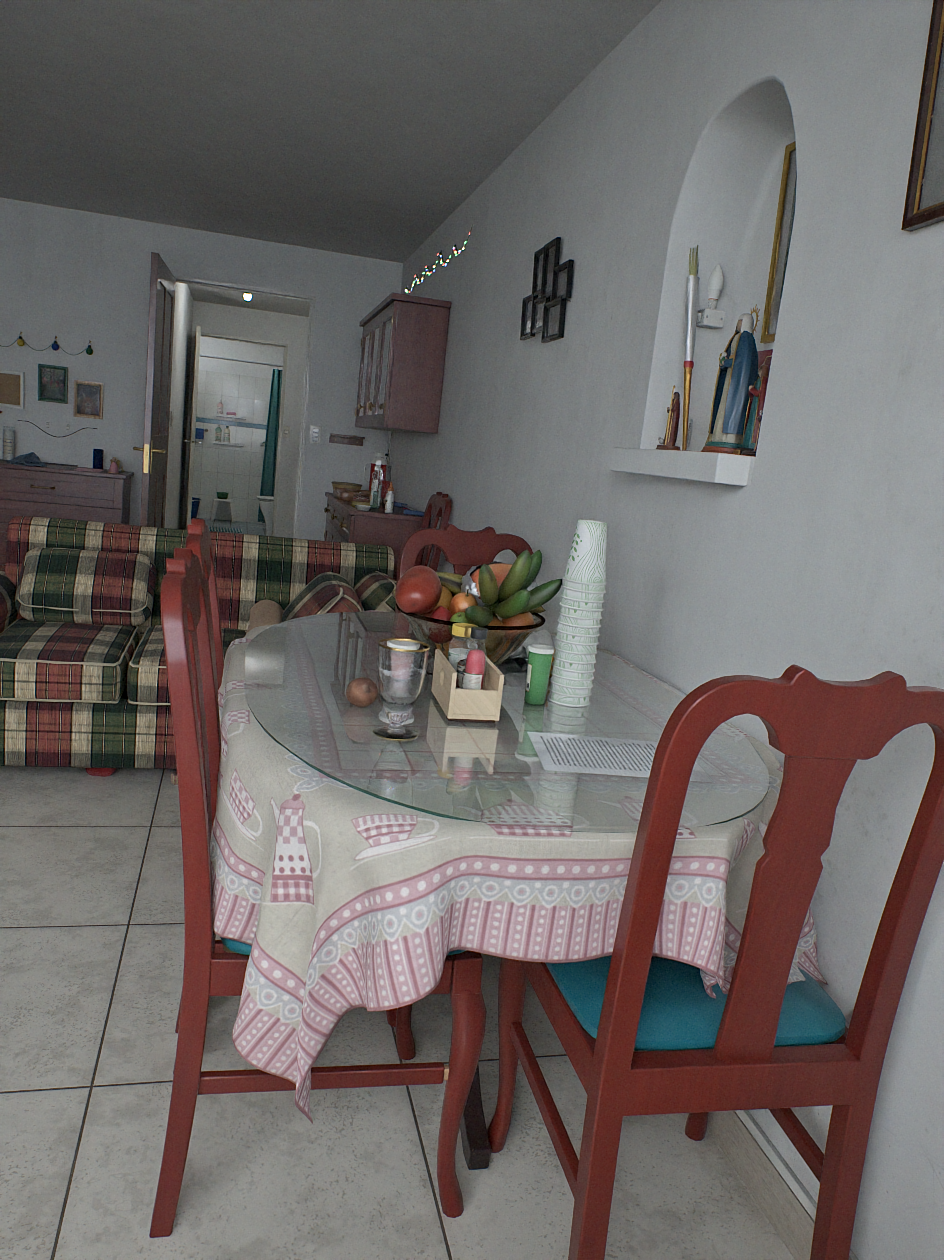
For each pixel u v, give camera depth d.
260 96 3.207
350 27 2.592
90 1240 1.353
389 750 1.333
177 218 5.292
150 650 3.050
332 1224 1.427
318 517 6.065
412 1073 1.410
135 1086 1.673
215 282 5.620
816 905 1.472
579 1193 1.189
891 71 1.415
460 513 3.970
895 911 1.173
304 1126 1.622
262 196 4.578
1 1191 1.420
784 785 1.078
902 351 1.354
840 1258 1.267
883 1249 1.285
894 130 1.400
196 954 1.290
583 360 2.632
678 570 1.996
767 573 1.663
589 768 1.335
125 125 3.695
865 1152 1.250
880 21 1.447
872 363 1.418
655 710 1.724
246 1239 1.383
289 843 1.140
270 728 1.371
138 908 2.279
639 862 1.069
